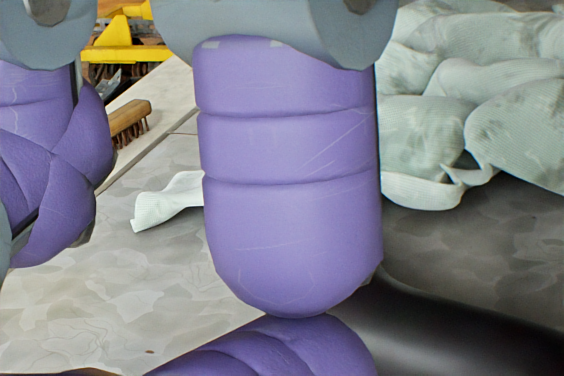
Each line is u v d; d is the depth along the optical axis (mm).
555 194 521
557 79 511
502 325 355
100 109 139
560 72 522
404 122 529
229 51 100
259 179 102
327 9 95
